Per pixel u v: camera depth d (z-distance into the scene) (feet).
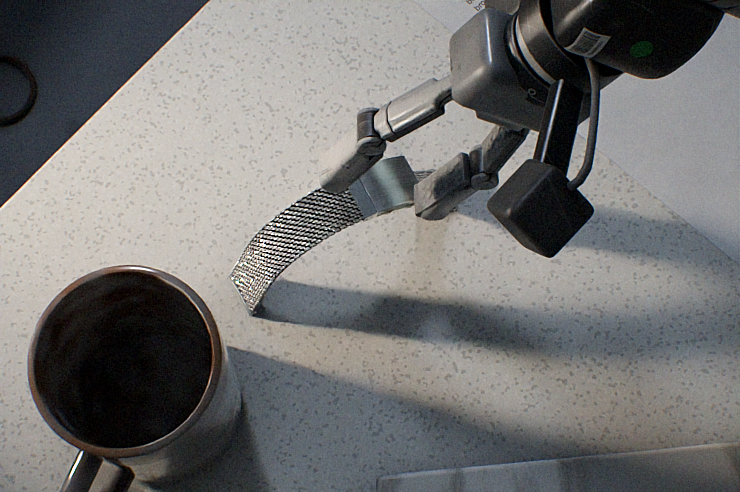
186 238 2.389
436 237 2.367
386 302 2.342
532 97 1.875
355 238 2.374
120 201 2.413
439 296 2.340
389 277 2.353
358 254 2.366
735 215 2.351
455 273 2.349
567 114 1.762
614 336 2.307
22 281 2.383
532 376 2.296
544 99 1.867
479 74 1.853
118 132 2.448
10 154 3.388
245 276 2.311
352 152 2.056
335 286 2.353
